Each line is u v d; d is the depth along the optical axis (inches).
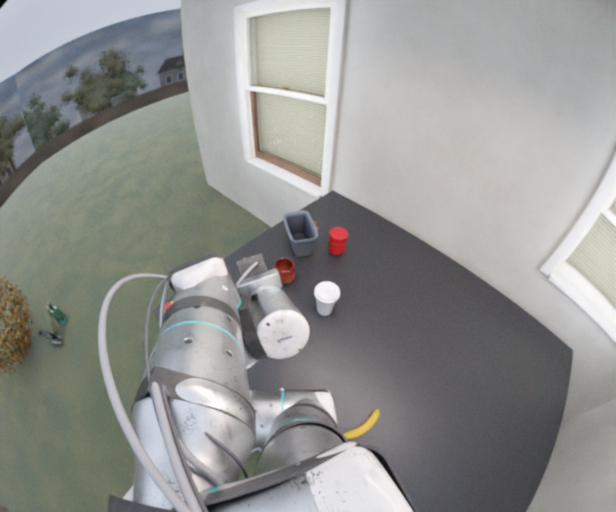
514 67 21.98
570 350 34.00
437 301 42.69
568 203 27.41
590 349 32.10
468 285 45.40
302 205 81.42
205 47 62.55
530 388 30.27
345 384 32.87
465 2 19.01
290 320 16.21
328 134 55.96
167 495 2.55
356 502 2.75
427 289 44.41
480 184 39.34
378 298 42.75
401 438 27.54
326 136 56.74
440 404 30.49
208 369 6.64
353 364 34.90
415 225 55.98
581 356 34.75
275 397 16.86
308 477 3.54
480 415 28.62
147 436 4.41
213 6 47.32
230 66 62.24
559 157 25.00
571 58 12.99
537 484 17.75
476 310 41.48
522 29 16.13
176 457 3.45
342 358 35.48
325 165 62.87
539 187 30.68
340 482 3.21
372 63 38.37
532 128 26.19
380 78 39.67
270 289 20.00
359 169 57.72
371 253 49.71
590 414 32.69
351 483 3.13
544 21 11.99
